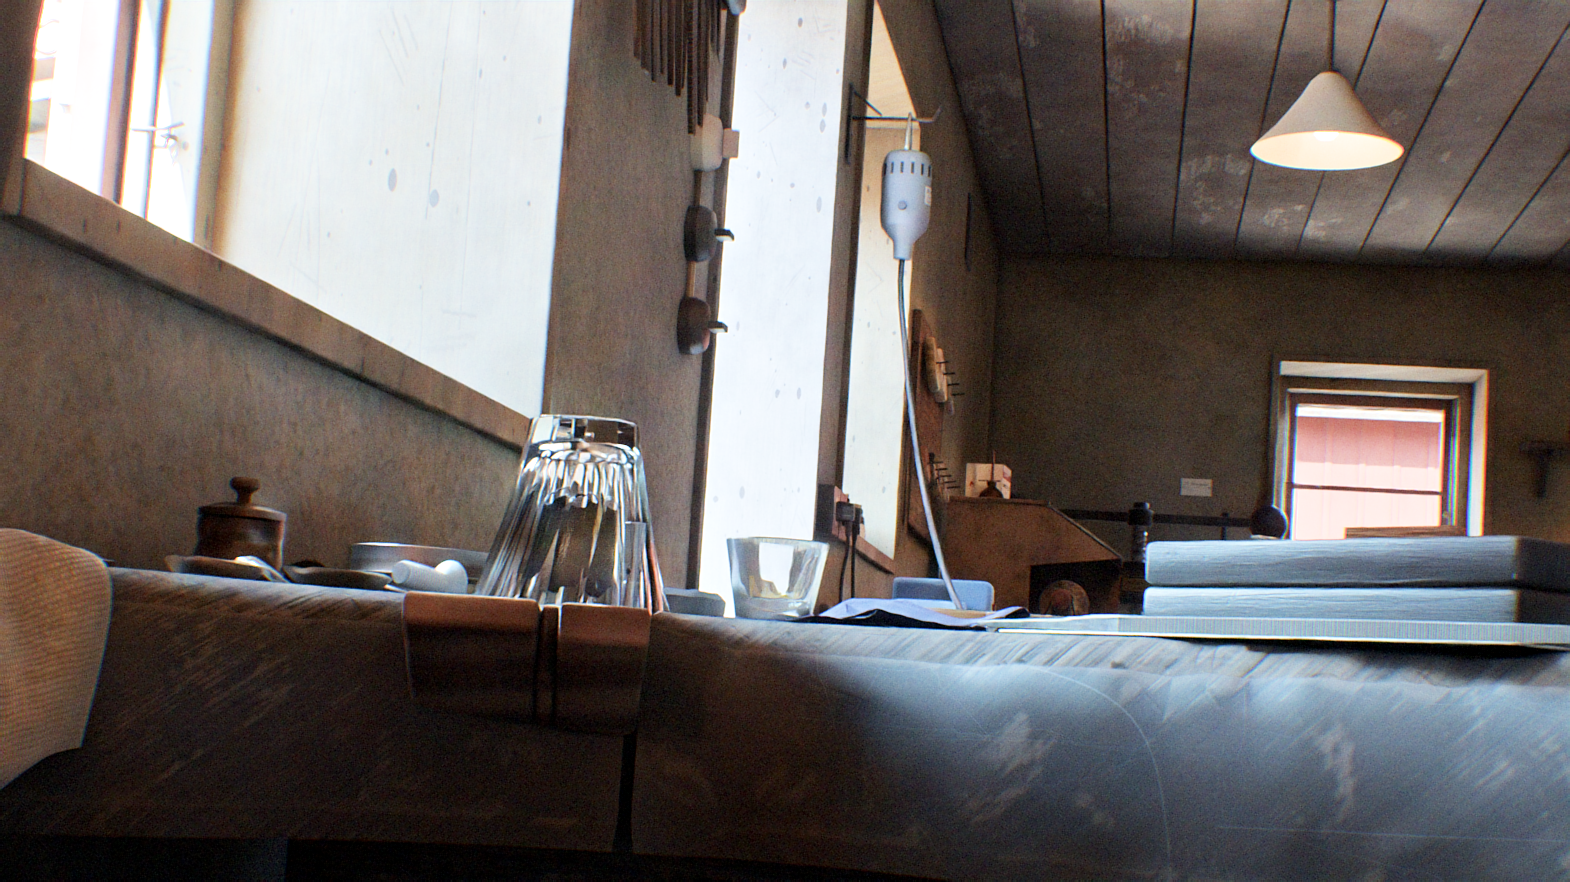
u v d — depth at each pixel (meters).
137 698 0.790
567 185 2.091
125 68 2.022
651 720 0.880
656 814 0.877
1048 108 6.191
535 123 2.027
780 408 3.751
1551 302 7.825
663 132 2.488
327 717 0.836
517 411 1.923
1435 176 6.647
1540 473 7.709
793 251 3.777
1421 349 7.874
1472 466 8.047
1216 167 6.714
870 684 0.870
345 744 0.839
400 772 0.850
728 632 0.895
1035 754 0.818
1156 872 0.783
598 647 0.793
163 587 0.807
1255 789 0.761
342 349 1.492
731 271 3.790
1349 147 5.109
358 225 2.041
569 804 0.872
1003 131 6.466
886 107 4.936
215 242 2.060
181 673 0.799
